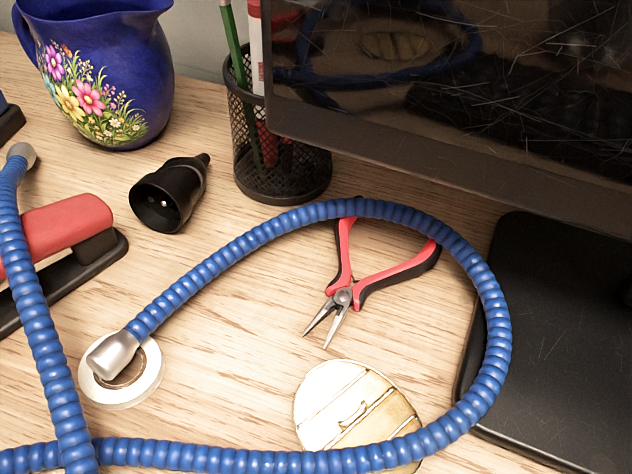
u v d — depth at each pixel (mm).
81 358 305
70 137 442
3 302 320
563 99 208
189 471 258
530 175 240
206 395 292
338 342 318
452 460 273
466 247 332
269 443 276
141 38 358
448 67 218
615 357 303
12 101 474
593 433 272
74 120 393
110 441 260
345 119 261
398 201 403
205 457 256
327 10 222
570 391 288
